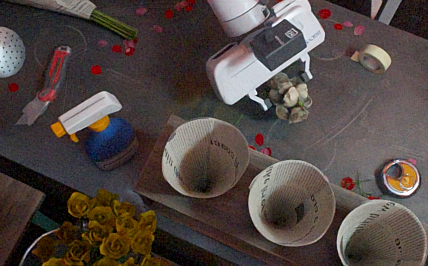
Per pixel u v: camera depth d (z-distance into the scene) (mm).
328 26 1109
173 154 838
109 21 1086
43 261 787
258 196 838
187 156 885
